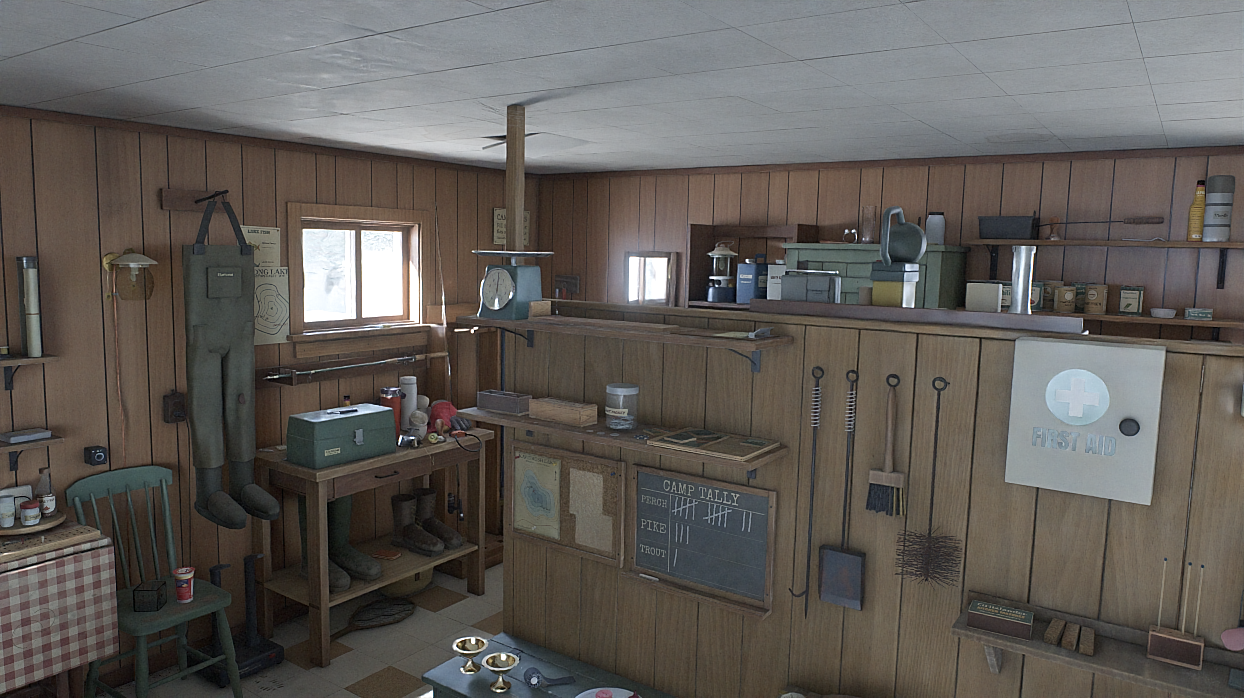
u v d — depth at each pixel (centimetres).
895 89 218.7
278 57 196.6
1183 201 316.0
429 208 428.5
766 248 415.8
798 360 208.4
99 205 300.3
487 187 461.6
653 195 451.0
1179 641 160.1
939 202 367.0
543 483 258.4
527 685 239.1
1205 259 313.5
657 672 240.5
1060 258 341.5
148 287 316.9
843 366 201.8
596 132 312.2
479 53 188.5
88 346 301.2
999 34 162.3
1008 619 171.7
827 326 203.7
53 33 177.0
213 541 346.6
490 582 427.8
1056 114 250.1
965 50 175.6
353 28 168.9
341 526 368.0
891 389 191.4
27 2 153.8
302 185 367.4
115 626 271.9
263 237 354.0
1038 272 346.6
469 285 456.4
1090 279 335.9
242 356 329.2
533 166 447.4
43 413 290.9
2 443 273.2
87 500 296.9
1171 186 317.8
